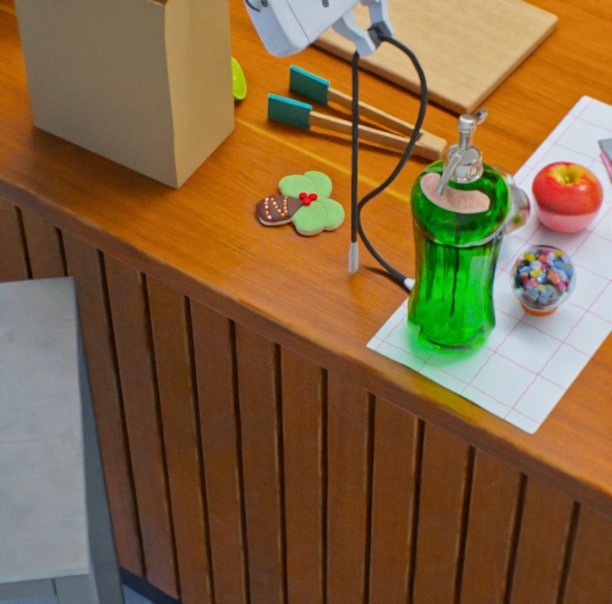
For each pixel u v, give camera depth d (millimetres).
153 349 2163
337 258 1915
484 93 2066
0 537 1774
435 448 1919
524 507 1892
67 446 1848
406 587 2153
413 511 2037
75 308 1974
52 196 1982
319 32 1582
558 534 1886
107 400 2299
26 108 2078
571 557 1925
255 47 2145
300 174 2001
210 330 2038
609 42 2143
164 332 2102
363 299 1876
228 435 2170
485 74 2081
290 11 1564
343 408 1977
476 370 1808
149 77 1881
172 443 2269
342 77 2107
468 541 2001
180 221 1955
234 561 2381
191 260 1916
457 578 2079
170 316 2070
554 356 1819
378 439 1975
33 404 1885
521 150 2022
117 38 1863
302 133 2045
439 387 1797
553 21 2144
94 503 2271
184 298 2032
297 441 2082
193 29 1889
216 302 1904
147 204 1972
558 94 2083
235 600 2456
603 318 1852
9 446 1849
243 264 1911
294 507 2188
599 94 2082
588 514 1830
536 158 2012
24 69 2124
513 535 1948
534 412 1773
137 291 2078
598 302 1866
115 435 2350
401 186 1986
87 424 2150
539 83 2096
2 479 1821
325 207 1954
